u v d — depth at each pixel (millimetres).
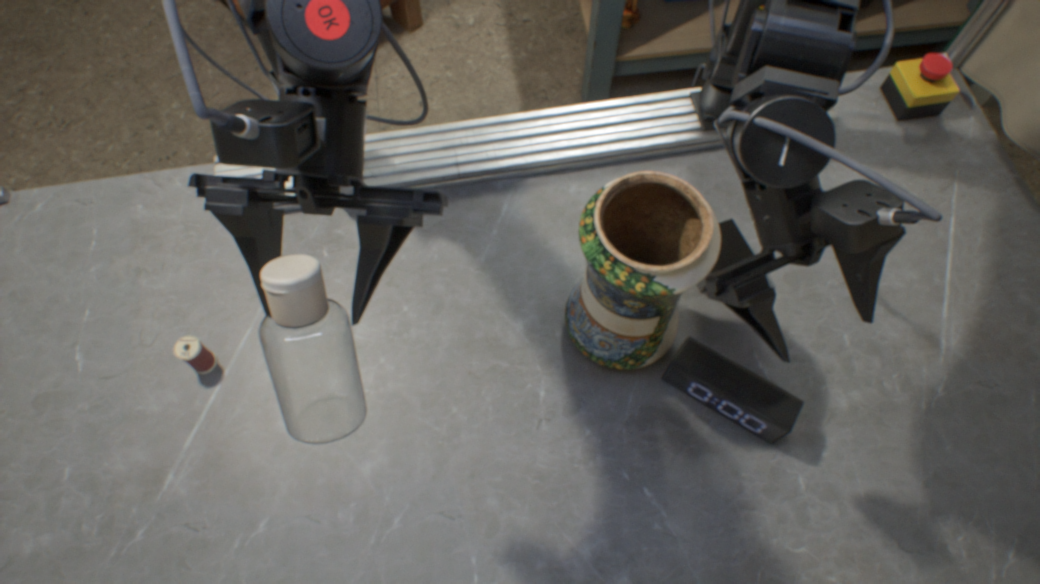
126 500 806
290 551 782
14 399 858
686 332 895
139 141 1966
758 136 479
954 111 1049
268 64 2088
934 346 887
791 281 927
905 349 885
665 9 1912
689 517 797
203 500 806
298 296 442
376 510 801
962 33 1037
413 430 841
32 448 832
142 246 950
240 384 866
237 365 876
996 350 884
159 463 824
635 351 819
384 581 768
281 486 812
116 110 2013
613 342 808
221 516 798
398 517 797
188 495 808
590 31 1790
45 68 2082
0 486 813
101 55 2104
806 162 478
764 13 524
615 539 787
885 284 924
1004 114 1038
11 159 1939
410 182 964
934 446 832
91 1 2201
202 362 849
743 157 484
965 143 1024
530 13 2177
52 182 1906
